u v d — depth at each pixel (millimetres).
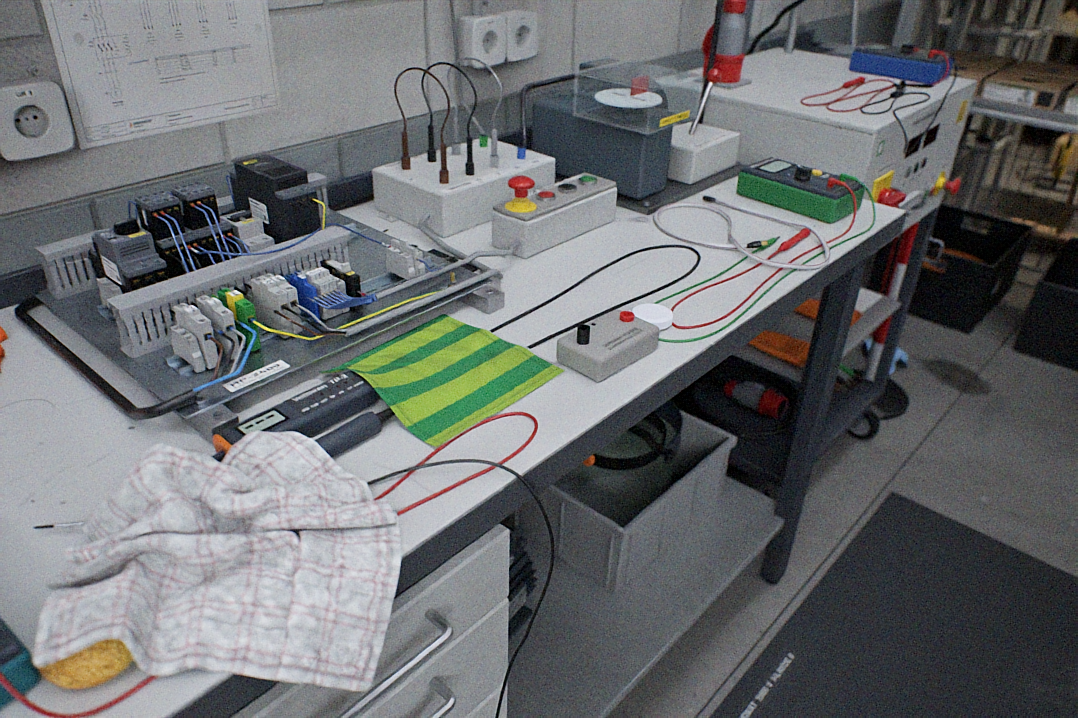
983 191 3967
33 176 1019
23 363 913
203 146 1170
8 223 1016
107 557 610
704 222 1332
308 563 638
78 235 1085
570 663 1422
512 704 1350
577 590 1565
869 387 2274
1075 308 2627
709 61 1646
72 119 1028
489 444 810
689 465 1828
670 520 1627
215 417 795
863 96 1686
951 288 2869
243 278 951
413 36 1374
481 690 941
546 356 957
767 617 1775
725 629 1744
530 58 1604
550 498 1586
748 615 1778
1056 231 3457
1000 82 2521
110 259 929
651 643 1463
